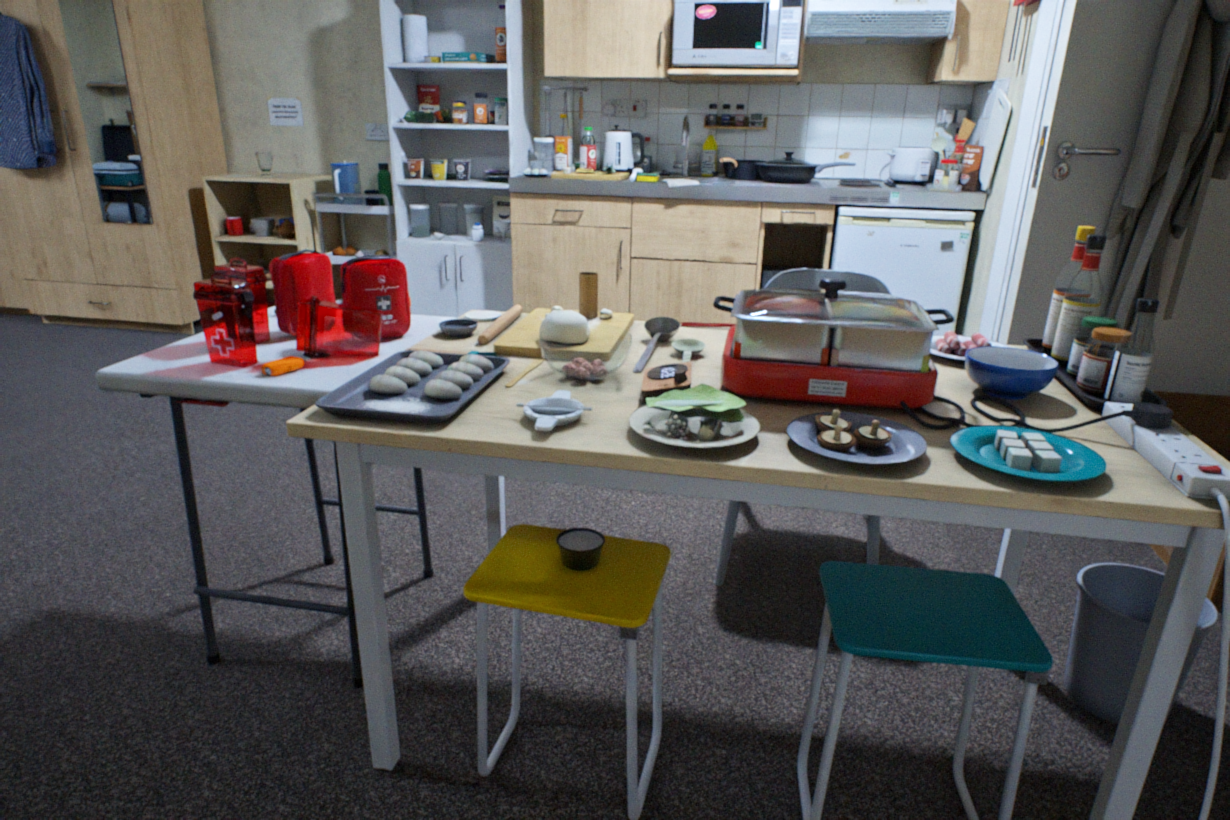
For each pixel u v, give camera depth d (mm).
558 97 4147
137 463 2827
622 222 3738
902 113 3858
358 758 1552
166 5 4078
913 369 1288
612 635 1937
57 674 1766
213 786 1481
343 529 1625
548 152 4256
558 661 1840
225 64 4443
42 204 4300
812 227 4115
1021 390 1352
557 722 1655
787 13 3331
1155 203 2266
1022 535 1787
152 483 2678
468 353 1555
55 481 2678
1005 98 3171
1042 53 2877
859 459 1086
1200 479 1019
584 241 3805
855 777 1530
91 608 2002
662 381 1344
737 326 1330
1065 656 1893
